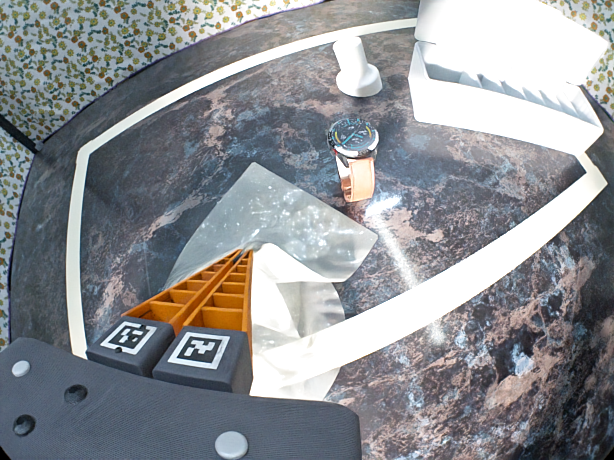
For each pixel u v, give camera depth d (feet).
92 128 1.407
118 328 0.216
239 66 1.374
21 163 1.330
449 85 0.832
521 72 0.908
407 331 0.737
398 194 0.924
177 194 1.043
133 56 1.487
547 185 0.858
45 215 1.156
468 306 0.737
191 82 1.382
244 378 0.217
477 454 0.521
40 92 1.189
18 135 1.253
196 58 1.513
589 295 0.644
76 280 0.939
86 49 1.202
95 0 0.950
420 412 0.626
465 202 0.879
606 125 0.952
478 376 0.639
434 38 0.936
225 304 0.331
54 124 1.491
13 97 1.050
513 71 0.925
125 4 1.102
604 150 0.883
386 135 1.036
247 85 1.279
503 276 0.753
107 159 1.226
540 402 0.542
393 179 0.950
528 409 0.544
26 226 1.160
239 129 1.144
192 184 1.052
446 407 0.618
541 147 0.936
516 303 0.708
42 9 0.731
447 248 0.823
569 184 0.842
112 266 0.945
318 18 1.551
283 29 1.523
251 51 1.436
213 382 0.173
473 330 0.703
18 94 1.061
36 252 1.052
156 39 1.456
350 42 1.024
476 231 0.831
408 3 1.608
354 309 0.787
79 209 1.111
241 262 0.495
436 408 0.623
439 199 0.897
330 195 0.953
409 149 0.997
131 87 1.523
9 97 1.025
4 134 1.124
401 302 0.776
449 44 0.941
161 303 0.287
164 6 1.250
